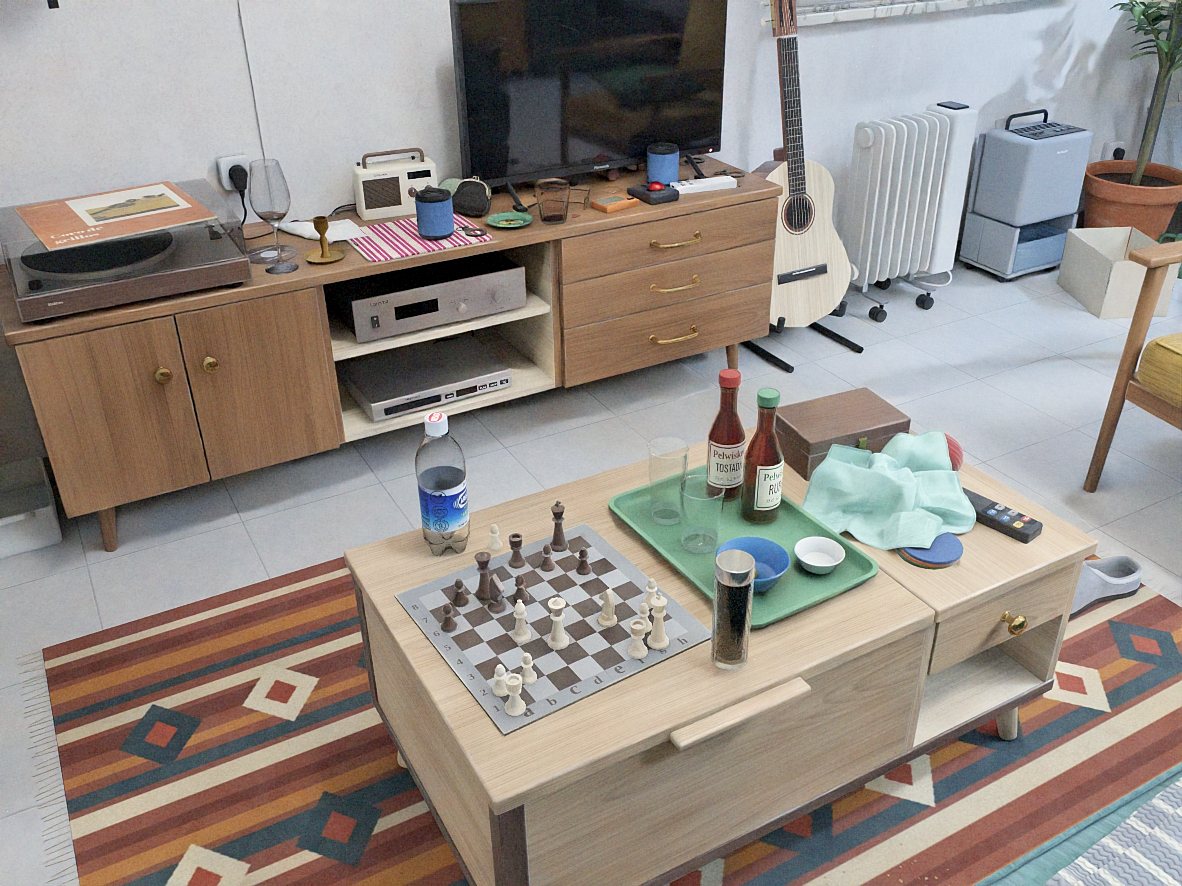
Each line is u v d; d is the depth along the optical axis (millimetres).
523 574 1540
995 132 3496
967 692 1727
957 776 1757
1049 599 1625
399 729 1618
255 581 2240
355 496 2521
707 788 1395
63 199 2233
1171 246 2242
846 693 1462
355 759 1802
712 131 2832
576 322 2615
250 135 2455
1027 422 2798
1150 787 1195
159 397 2183
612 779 1288
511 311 2563
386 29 2503
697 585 1486
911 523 1592
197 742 1840
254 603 2170
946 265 3480
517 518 1673
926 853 1626
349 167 2601
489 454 2684
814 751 1485
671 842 1408
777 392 1558
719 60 2748
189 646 2057
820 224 3106
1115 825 1149
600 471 2608
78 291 2019
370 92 2548
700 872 1601
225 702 1924
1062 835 1137
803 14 3038
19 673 1999
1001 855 1621
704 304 2792
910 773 1763
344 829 1676
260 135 2459
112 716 1896
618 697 1326
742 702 1329
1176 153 4092
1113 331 3292
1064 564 1585
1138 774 1756
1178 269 3312
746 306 2867
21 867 1626
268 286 2194
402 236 2430
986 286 3622
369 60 2515
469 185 2554
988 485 1743
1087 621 2094
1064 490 2512
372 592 1514
